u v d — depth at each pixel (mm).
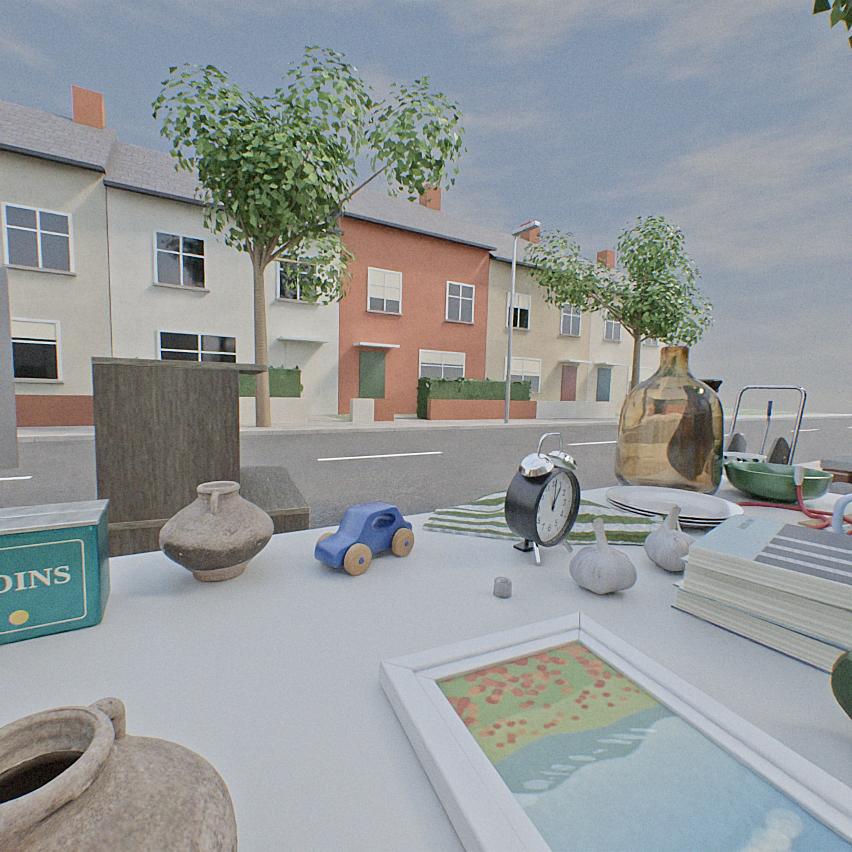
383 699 283
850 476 2088
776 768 222
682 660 333
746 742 236
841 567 340
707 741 242
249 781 222
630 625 381
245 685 292
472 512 688
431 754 222
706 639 363
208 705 273
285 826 200
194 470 1037
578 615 363
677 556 480
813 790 209
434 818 205
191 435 1028
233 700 278
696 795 209
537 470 495
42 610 337
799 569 334
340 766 232
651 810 201
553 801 204
